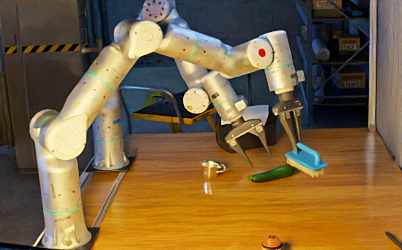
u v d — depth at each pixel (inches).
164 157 120.40
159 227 91.46
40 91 203.82
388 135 118.38
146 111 177.89
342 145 122.07
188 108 104.24
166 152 123.13
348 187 102.11
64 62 200.74
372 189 100.77
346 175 107.13
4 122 230.85
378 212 92.45
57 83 202.70
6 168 216.65
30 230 168.64
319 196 99.29
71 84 202.45
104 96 80.27
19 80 203.38
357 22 312.68
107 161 112.30
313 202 97.22
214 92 102.61
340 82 262.88
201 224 91.79
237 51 88.68
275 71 88.93
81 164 209.29
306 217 92.25
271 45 88.80
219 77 102.39
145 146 127.24
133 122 263.79
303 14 260.64
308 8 240.23
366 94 263.86
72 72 201.40
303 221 91.02
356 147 120.55
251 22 362.48
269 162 115.10
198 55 87.39
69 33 198.19
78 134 78.96
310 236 86.40
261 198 99.73
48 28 198.25
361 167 110.34
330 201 97.22
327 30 274.52
